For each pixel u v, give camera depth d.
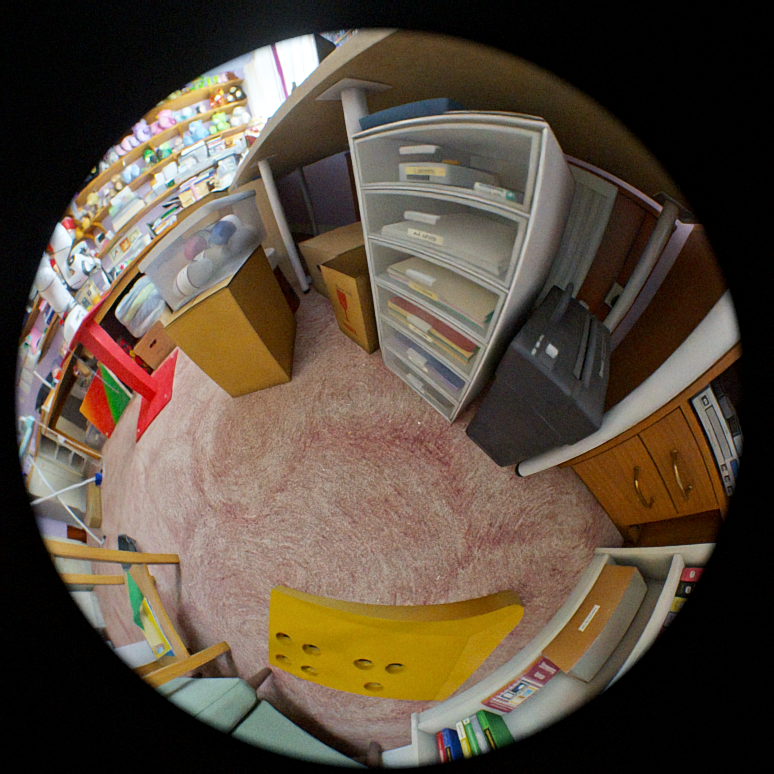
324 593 0.333
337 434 0.536
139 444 0.577
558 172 0.058
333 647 0.218
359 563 0.374
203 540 0.383
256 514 0.438
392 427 0.531
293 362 0.674
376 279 0.371
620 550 0.152
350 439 0.526
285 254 0.789
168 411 0.653
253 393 0.630
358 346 0.675
